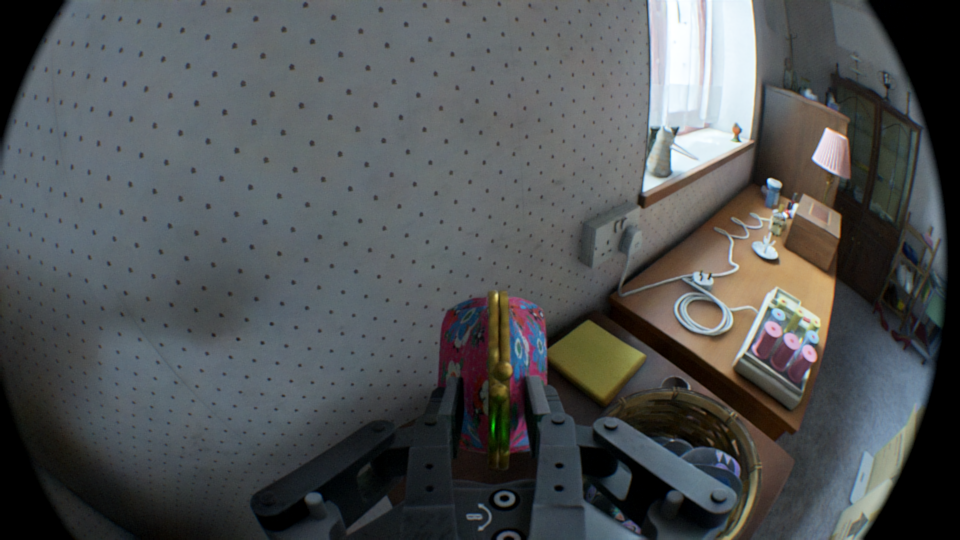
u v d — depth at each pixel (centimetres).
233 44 19.4
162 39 14.7
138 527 27.7
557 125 42.6
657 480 6.8
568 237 55.0
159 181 20.8
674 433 38.0
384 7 24.8
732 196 106.9
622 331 61.3
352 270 36.5
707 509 5.0
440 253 42.1
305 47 23.2
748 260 70.4
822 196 81.3
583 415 48.0
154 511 30.5
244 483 41.0
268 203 28.1
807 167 84.5
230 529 43.8
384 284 39.7
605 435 9.2
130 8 9.9
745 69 84.0
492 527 6.1
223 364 31.8
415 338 46.6
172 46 15.8
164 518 32.4
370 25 25.2
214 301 28.6
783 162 95.8
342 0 22.5
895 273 76.5
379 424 10.4
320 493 7.1
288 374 37.6
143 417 26.5
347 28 24.3
